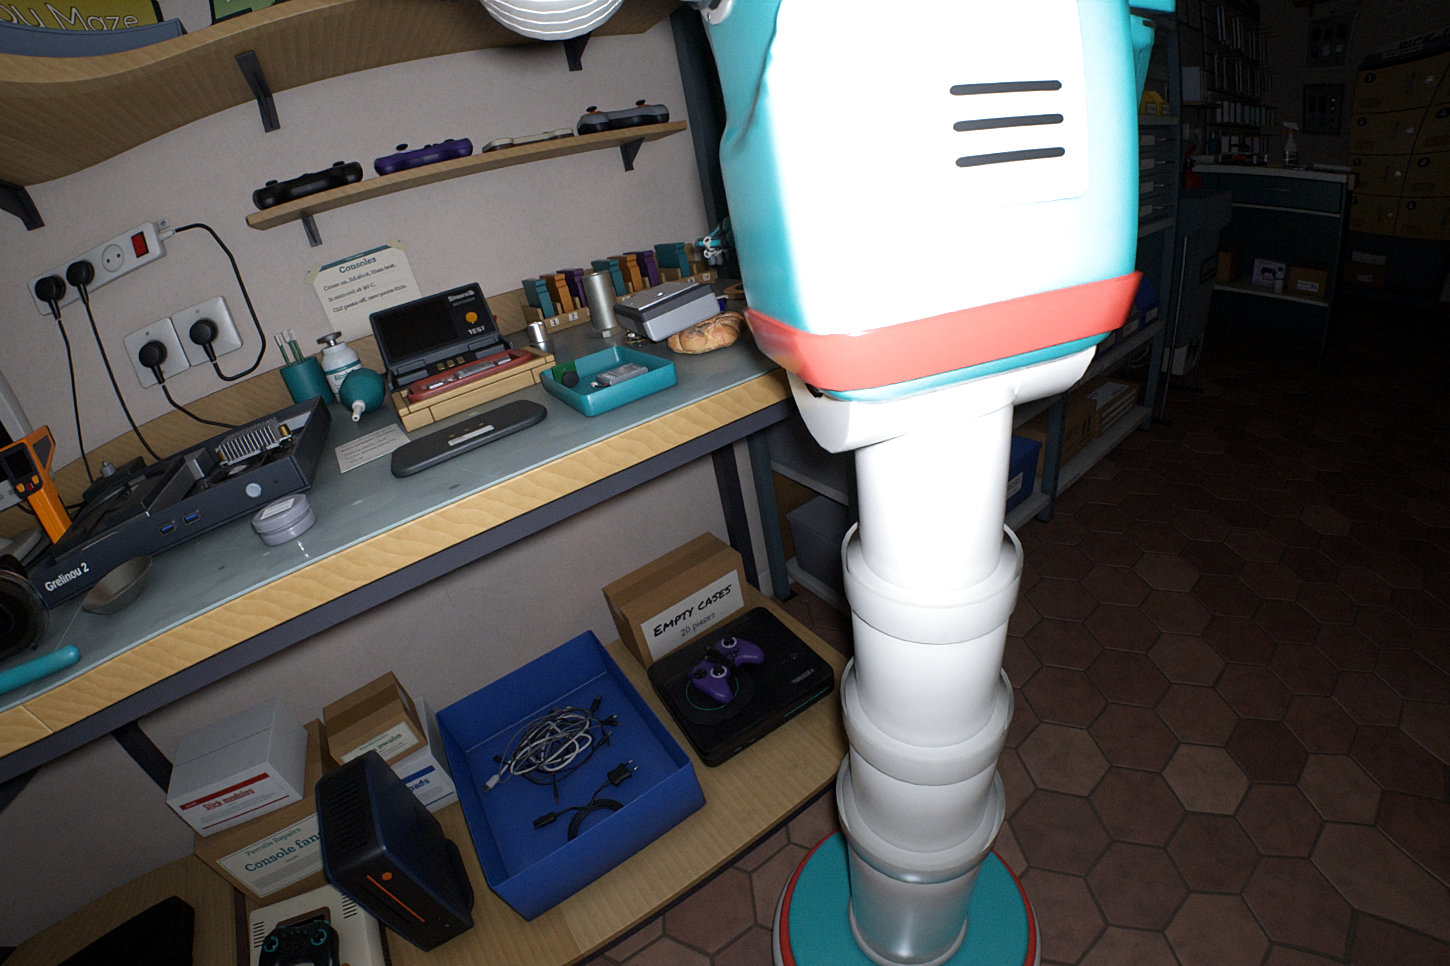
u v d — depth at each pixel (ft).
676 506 4.221
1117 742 3.145
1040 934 2.144
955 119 0.610
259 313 2.414
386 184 2.258
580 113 2.968
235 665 1.159
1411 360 6.436
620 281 2.984
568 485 1.401
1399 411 5.375
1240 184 6.798
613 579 4.109
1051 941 2.265
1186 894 2.223
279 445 1.871
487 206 2.868
